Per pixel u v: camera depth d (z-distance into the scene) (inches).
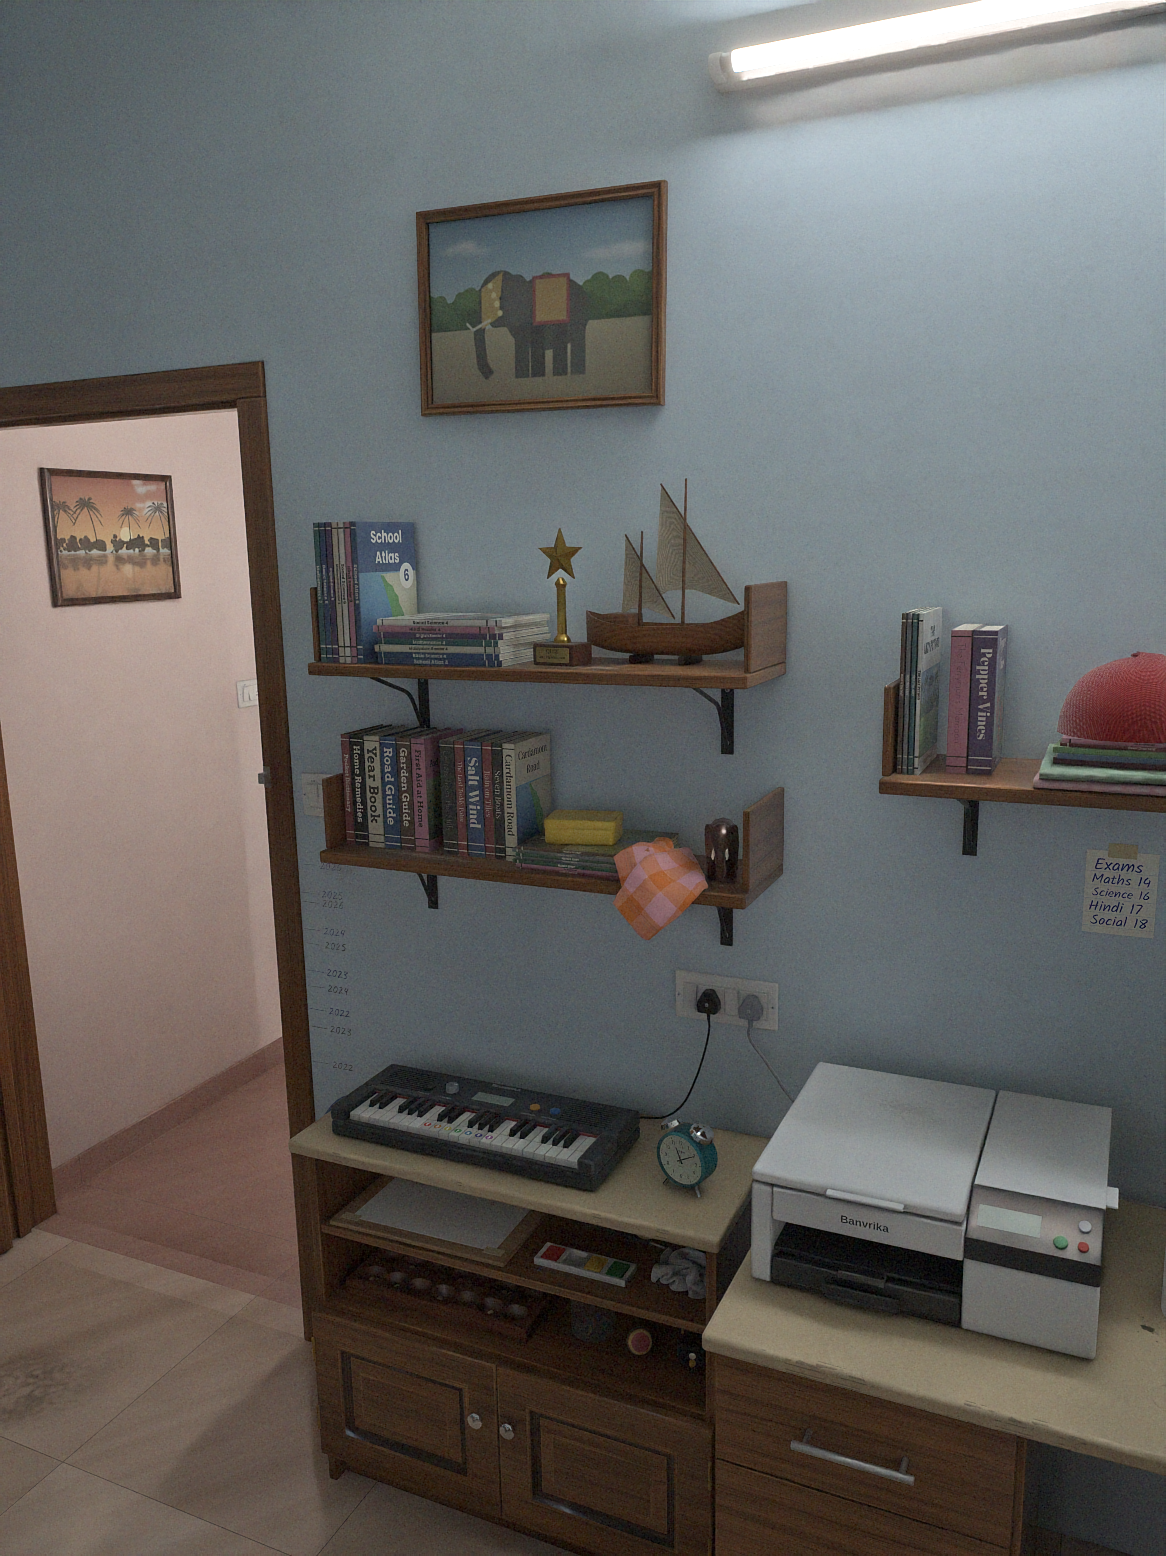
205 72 87.45
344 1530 86.11
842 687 76.18
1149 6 61.82
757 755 79.40
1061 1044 74.54
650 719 82.14
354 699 92.16
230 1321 109.76
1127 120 64.11
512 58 77.63
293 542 91.87
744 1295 64.10
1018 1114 69.39
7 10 93.93
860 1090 72.82
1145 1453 52.60
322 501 90.07
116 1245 122.22
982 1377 57.47
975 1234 59.67
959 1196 60.88
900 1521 58.88
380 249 84.15
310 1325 106.18
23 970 122.44
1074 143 65.33
